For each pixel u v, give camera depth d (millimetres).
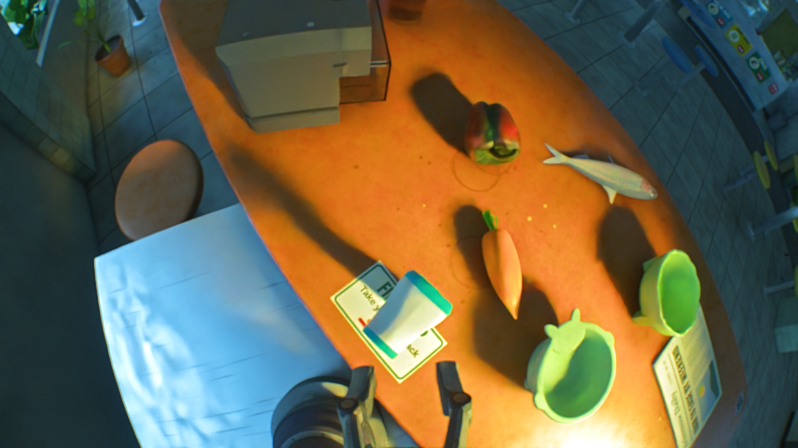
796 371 1386
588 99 530
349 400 141
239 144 393
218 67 427
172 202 638
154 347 389
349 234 381
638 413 358
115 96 1141
